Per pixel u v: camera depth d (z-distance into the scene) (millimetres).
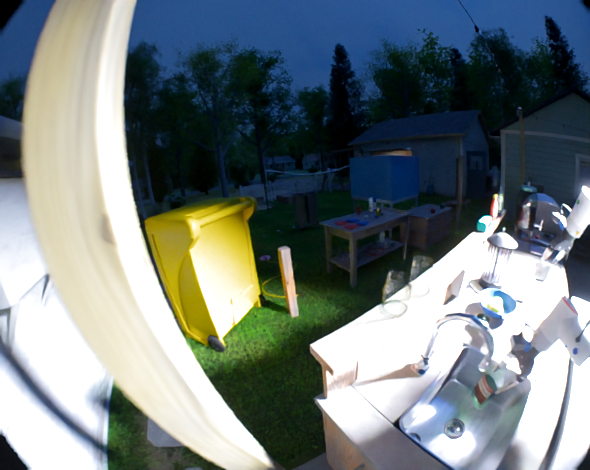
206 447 204
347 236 2451
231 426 241
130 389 138
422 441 369
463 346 538
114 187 131
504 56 5760
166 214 1500
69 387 545
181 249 1369
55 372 487
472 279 853
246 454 258
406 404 400
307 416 1057
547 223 1111
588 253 1373
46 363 444
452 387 522
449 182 7374
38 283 636
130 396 138
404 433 321
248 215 1949
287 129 18292
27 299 481
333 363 364
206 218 1388
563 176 2315
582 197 229
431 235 3212
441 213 3296
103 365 121
